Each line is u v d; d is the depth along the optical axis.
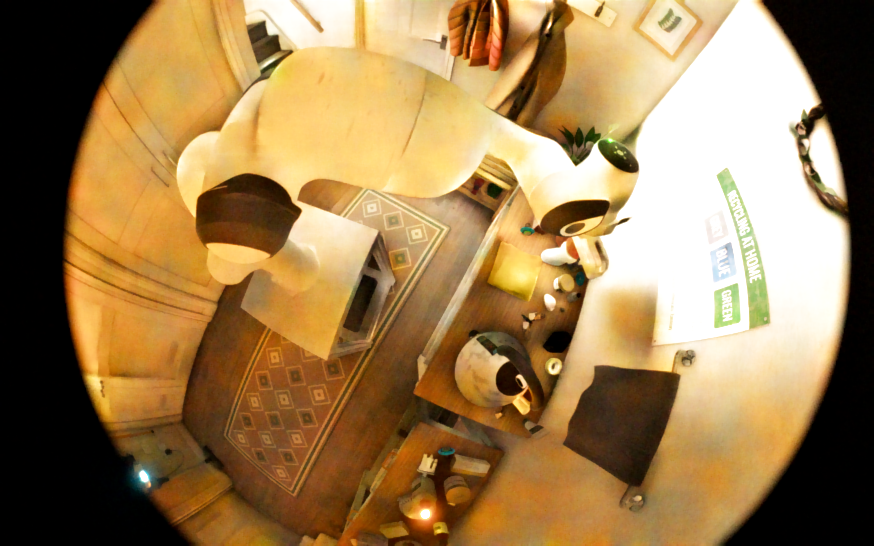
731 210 0.236
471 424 0.840
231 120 0.104
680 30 0.270
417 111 0.119
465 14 0.668
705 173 0.339
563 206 0.266
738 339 0.150
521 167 0.323
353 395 1.148
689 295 0.313
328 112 0.097
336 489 0.828
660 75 0.523
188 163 0.104
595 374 0.414
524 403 0.459
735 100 0.179
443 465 0.521
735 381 0.119
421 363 0.953
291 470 0.792
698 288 0.293
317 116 0.096
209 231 0.099
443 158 0.146
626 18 0.404
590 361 0.543
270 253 0.153
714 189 0.298
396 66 0.109
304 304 0.611
